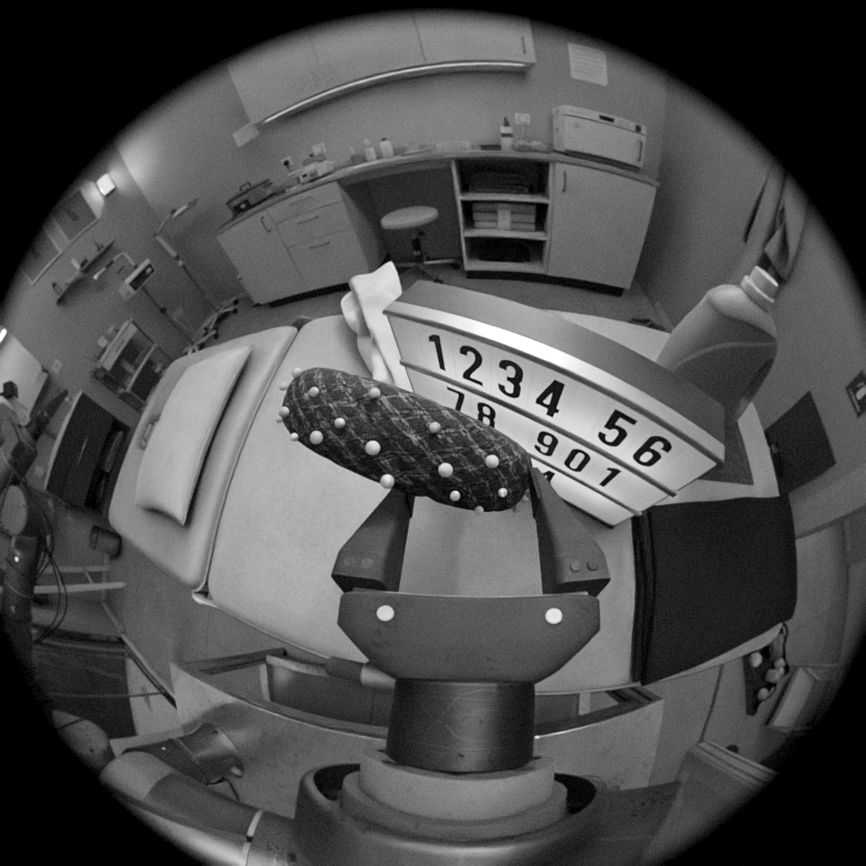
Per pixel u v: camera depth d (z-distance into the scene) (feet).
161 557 1.369
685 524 0.939
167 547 1.379
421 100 1.925
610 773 0.702
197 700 1.134
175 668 1.248
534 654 0.234
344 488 1.333
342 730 1.091
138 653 2.753
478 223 3.929
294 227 3.786
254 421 1.673
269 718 1.104
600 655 0.876
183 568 1.308
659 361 1.090
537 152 2.225
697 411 0.472
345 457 0.401
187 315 5.892
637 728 0.815
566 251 3.833
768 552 0.741
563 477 1.000
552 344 0.594
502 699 0.197
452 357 0.785
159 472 1.327
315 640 1.081
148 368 5.002
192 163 2.005
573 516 0.390
